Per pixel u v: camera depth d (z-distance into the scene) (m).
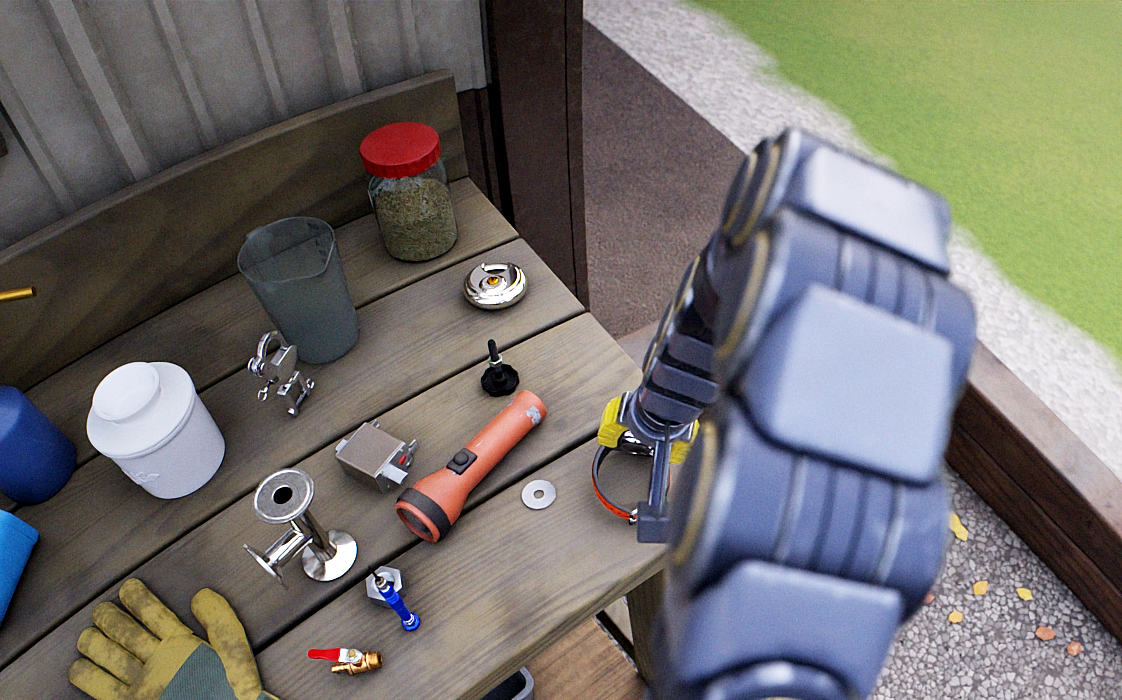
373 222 0.631
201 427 0.454
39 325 0.393
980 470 1.831
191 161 0.431
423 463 0.577
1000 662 1.744
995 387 1.687
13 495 0.381
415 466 0.573
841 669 0.191
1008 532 1.893
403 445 0.548
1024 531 1.868
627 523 0.638
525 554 0.591
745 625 0.172
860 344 0.170
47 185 0.343
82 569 0.413
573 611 0.593
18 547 0.370
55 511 0.411
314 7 0.434
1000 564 1.847
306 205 0.559
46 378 0.430
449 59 0.589
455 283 0.648
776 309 0.162
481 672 0.543
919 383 0.180
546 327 0.677
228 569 0.474
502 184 0.781
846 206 0.179
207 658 0.438
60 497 0.416
